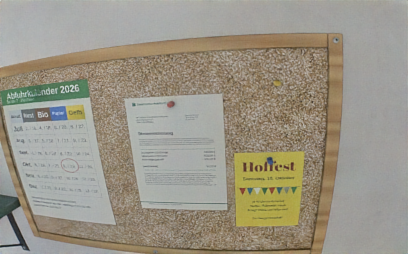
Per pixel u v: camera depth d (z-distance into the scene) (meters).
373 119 0.323
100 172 0.382
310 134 0.328
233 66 0.316
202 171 0.360
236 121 0.335
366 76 0.309
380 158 0.336
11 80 0.361
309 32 0.304
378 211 0.359
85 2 0.325
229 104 0.330
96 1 0.323
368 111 0.321
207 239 0.394
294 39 0.294
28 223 0.441
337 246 0.385
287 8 0.299
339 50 0.290
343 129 0.332
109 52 0.326
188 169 0.362
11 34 0.351
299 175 0.345
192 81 0.328
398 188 0.345
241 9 0.306
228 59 0.315
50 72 0.348
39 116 0.371
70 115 0.363
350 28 0.295
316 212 0.358
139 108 0.346
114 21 0.329
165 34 0.326
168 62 0.325
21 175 0.410
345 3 0.286
